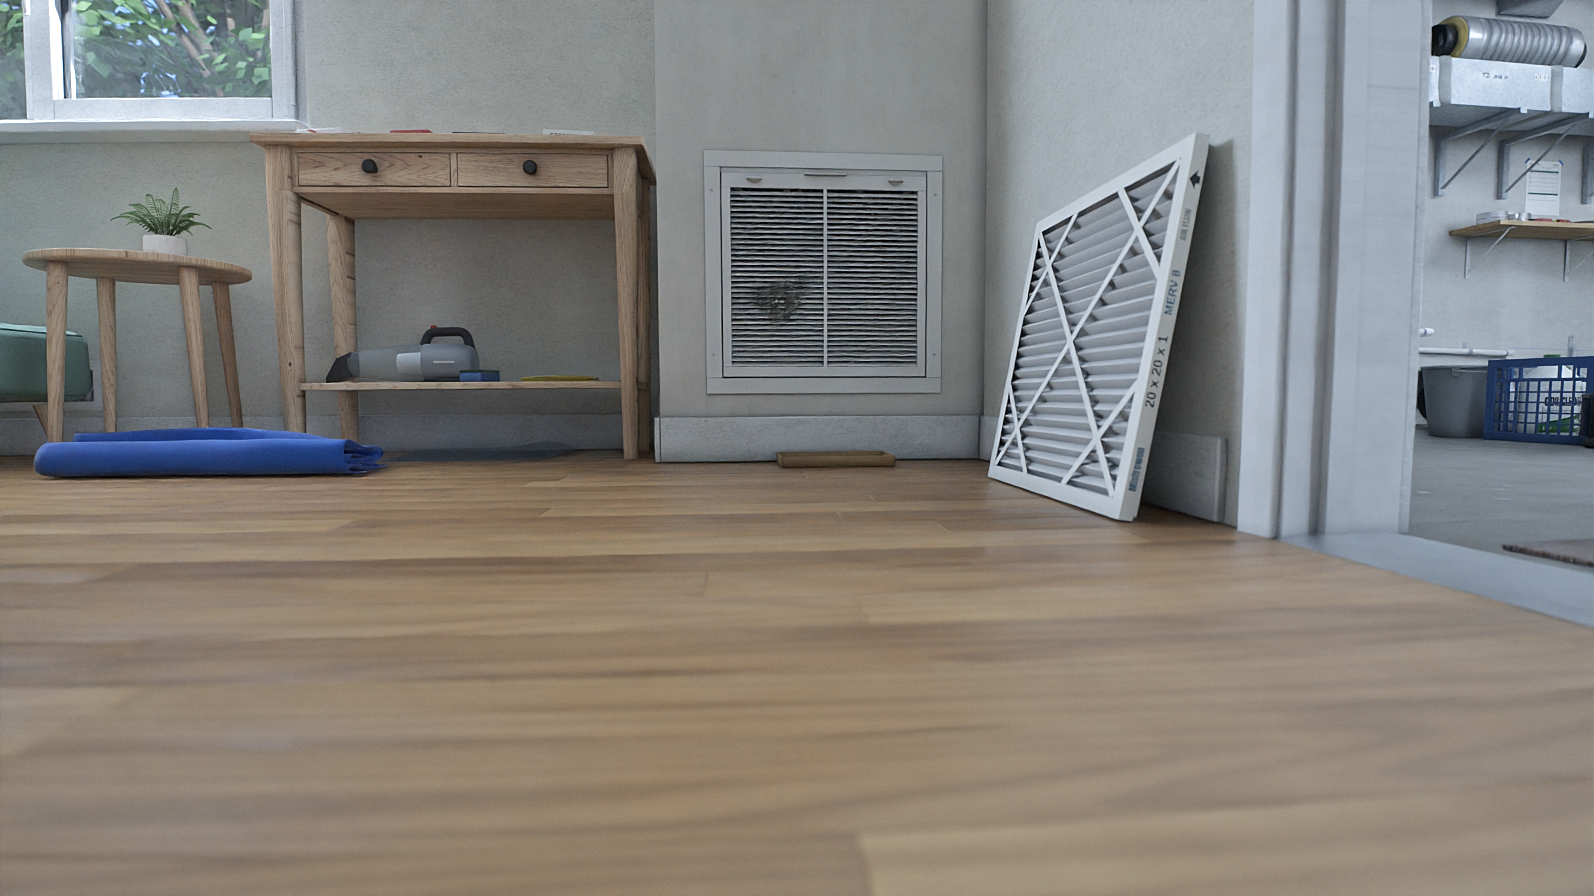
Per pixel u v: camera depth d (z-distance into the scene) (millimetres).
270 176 1721
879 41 1721
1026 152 1519
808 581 641
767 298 1752
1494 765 310
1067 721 363
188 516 991
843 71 1720
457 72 2066
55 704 378
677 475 1485
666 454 1744
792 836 271
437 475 1502
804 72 1712
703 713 376
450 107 2073
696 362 1746
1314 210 781
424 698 393
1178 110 987
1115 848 260
